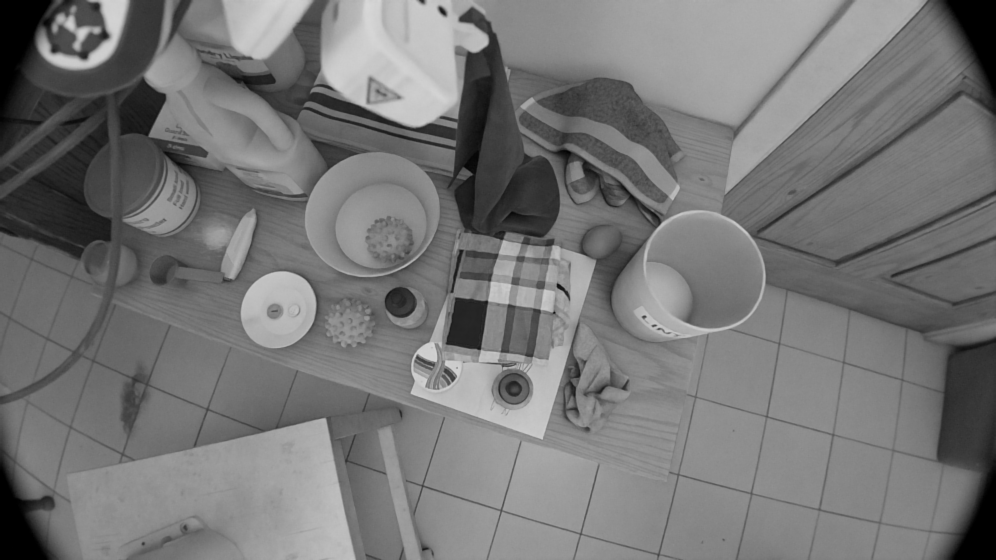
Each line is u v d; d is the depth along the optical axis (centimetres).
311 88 69.3
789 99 57.7
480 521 109.8
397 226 58.2
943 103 50.7
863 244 88.6
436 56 27.7
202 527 60.1
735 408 116.4
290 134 53.6
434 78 26.9
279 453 63.7
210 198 64.9
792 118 60.8
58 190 58.6
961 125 51.4
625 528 109.5
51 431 112.8
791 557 107.3
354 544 61.6
